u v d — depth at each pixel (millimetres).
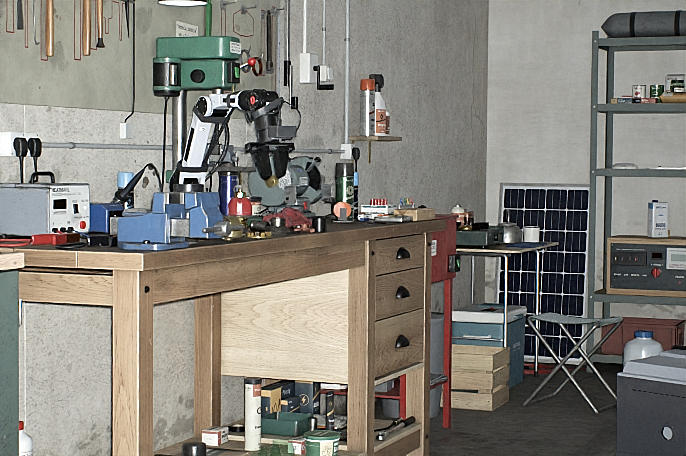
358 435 4677
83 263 3287
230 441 4827
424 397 5197
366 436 4667
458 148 7656
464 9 7690
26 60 3931
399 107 6789
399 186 6818
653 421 4941
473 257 7485
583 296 7843
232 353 4920
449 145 7511
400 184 6830
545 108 8000
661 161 7767
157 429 4720
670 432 4900
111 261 3258
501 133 8103
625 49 7800
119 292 3308
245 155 5274
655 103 7354
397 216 4965
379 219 4944
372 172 6482
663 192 7770
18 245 3431
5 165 3905
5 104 3897
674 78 7577
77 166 4235
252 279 3871
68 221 3803
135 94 4475
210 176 4425
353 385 4677
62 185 3772
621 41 7407
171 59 4461
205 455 3753
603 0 7851
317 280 4787
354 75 6249
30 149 3918
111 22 4333
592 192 7495
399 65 6774
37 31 3976
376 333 4730
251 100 4016
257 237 3893
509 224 7146
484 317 6890
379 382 4763
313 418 4933
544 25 7983
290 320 4831
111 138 4407
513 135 8077
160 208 3326
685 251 7334
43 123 4067
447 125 7471
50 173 3860
